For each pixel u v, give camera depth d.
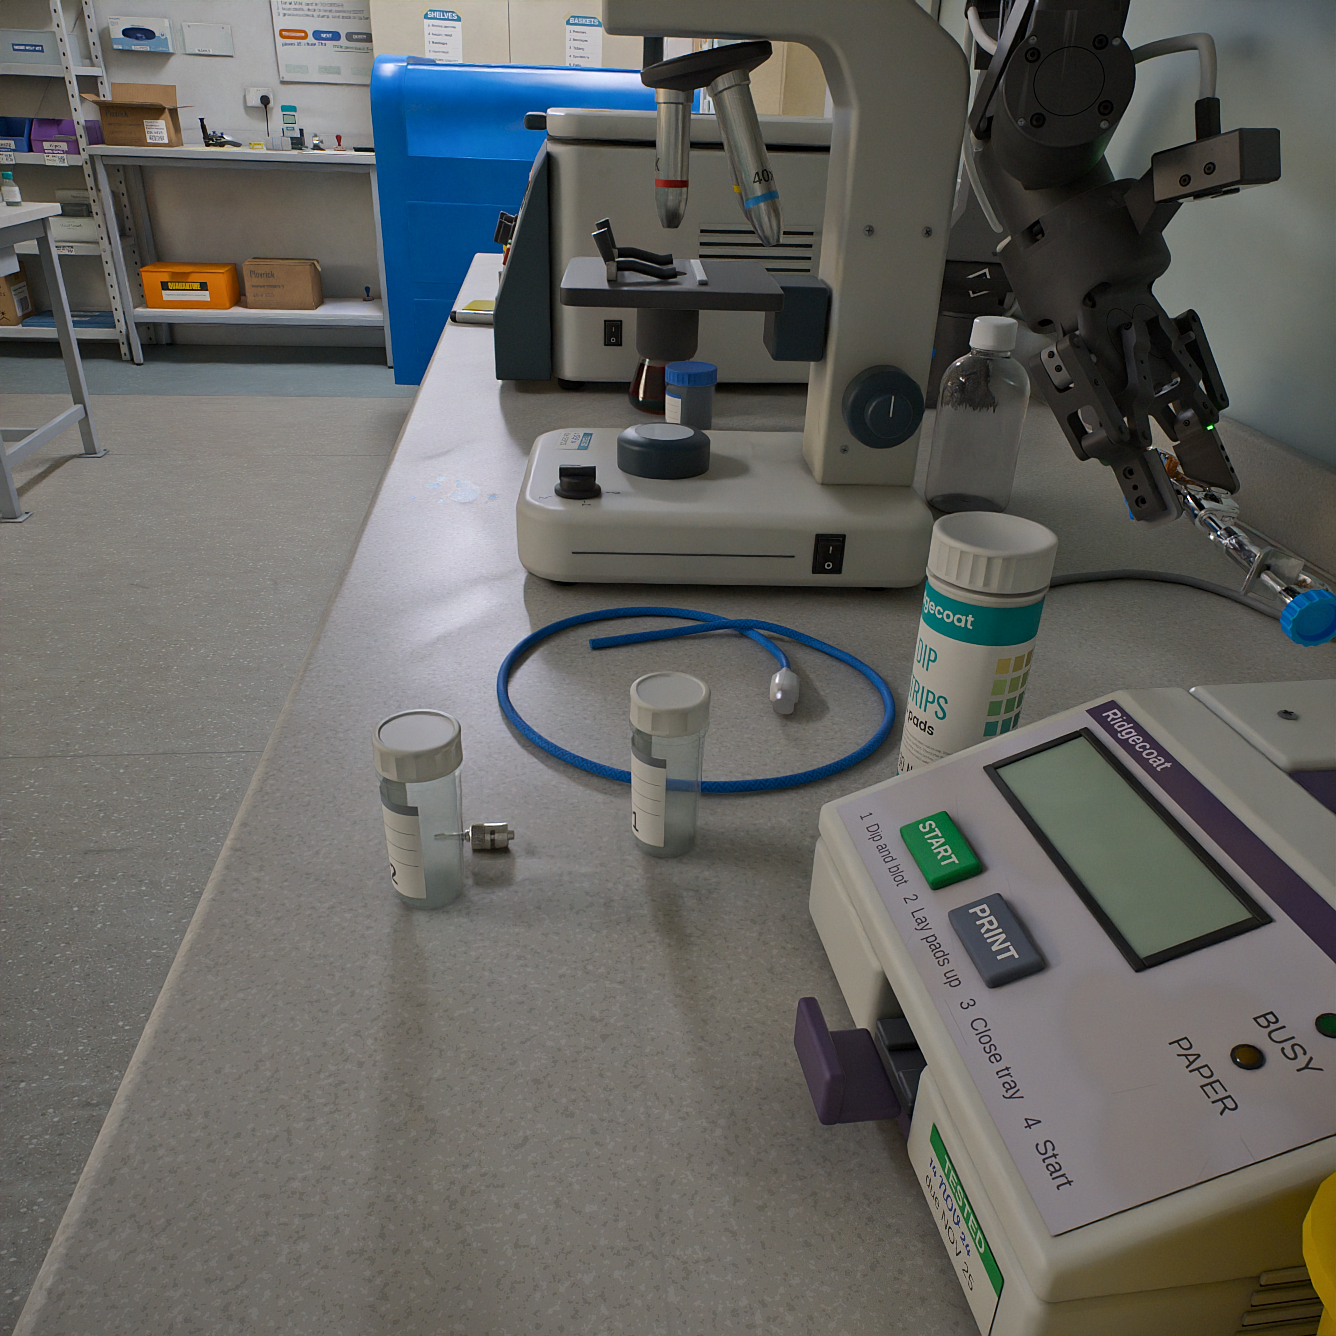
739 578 0.642
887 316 0.633
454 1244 0.280
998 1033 0.272
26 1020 1.518
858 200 0.604
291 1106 0.316
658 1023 0.349
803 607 0.640
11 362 4.968
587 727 0.511
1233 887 0.282
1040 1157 0.243
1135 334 0.551
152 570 2.921
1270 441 0.771
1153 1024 0.260
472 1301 0.267
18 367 4.889
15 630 2.580
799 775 0.470
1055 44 0.502
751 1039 0.344
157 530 3.181
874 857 0.338
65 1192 1.287
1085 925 0.290
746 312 1.058
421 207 3.811
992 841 0.326
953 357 1.056
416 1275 0.273
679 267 0.674
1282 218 0.773
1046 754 0.349
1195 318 0.604
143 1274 0.271
